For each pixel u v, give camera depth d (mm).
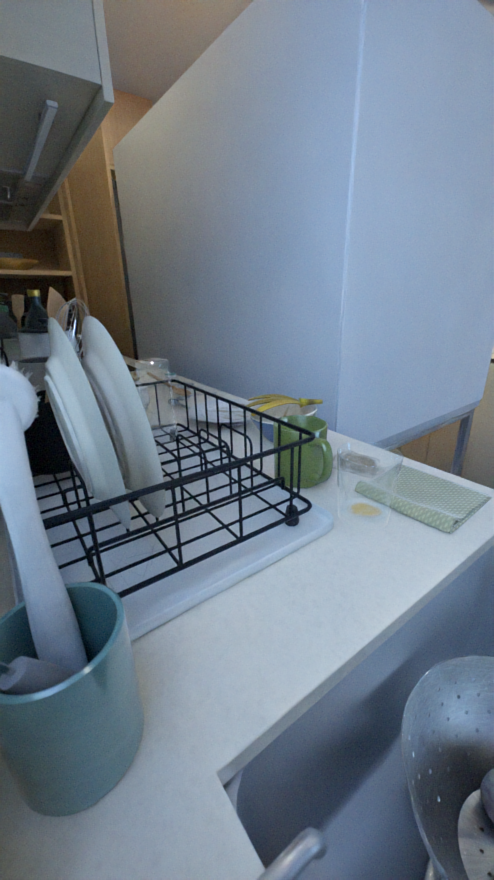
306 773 299
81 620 240
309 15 720
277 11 776
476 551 407
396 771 390
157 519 410
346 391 905
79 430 304
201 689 264
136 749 224
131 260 1712
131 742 217
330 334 861
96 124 739
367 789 376
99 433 291
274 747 256
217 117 1004
